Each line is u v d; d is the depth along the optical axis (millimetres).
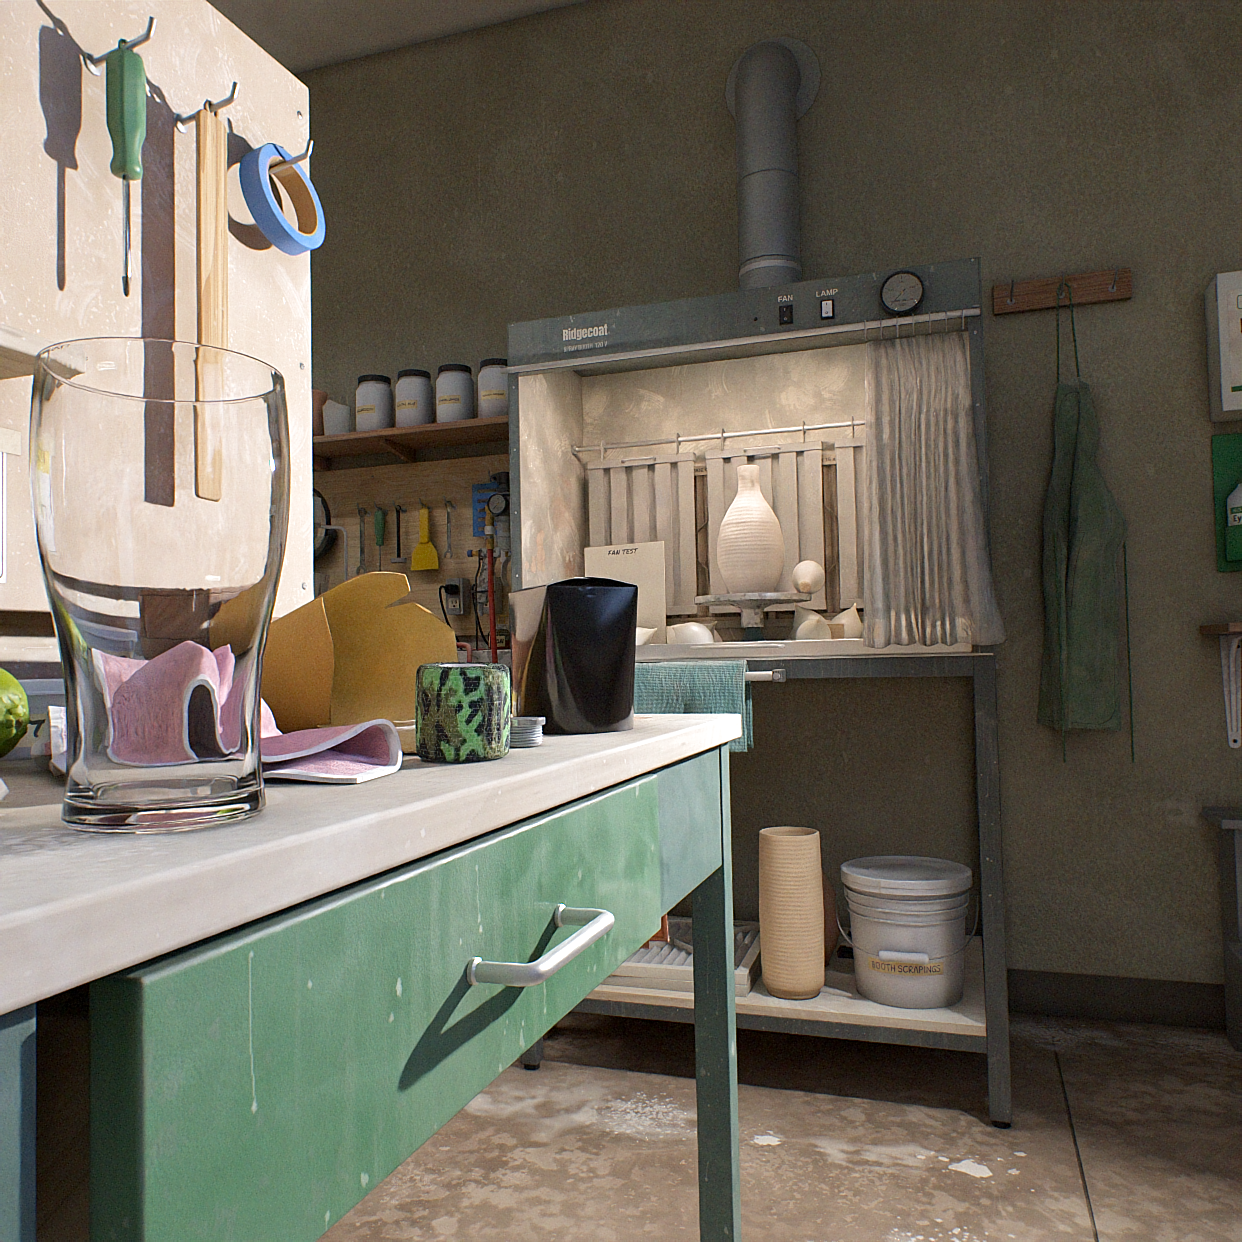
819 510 2303
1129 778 2329
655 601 2261
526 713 745
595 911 515
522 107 2895
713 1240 910
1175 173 2336
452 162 2964
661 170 2750
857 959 2003
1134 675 2332
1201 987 2266
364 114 3070
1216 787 2271
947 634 2042
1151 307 2344
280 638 729
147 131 903
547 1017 506
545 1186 1645
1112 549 2291
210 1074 284
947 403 2295
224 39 1003
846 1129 1819
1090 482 2280
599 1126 1852
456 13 2883
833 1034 1910
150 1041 264
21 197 778
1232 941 2119
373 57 3066
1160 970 2297
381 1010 366
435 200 2979
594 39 2827
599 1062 2146
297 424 1093
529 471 2257
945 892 1908
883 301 1893
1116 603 2276
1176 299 2327
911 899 1914
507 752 560
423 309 2982
